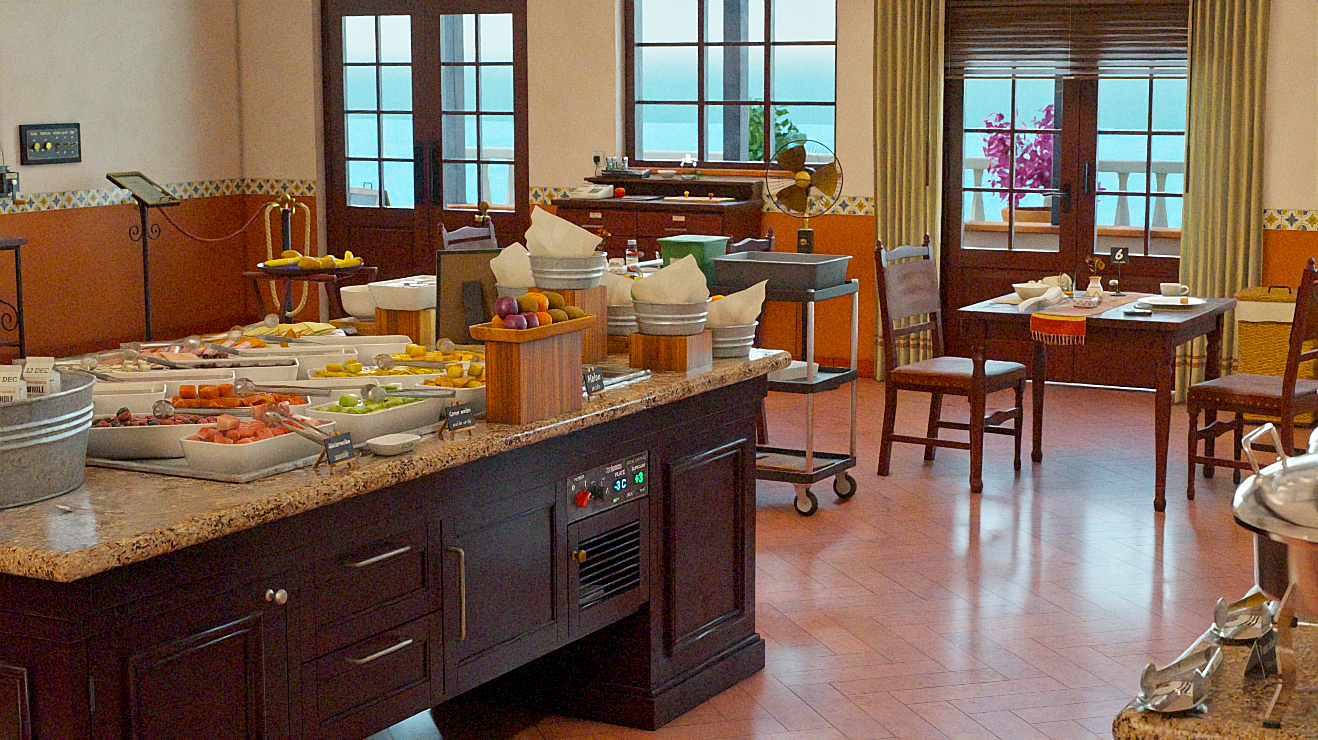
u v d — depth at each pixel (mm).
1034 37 10867
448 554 4572
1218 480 8665
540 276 5585
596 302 5645
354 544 4244
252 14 13273
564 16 12171
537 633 4924
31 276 11931
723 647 5801
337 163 13212
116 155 12467
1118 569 7147
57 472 3910
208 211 13219
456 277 5929
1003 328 8278
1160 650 6161
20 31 11735
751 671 5919
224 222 13360
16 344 11387
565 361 4833
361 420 4456
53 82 11981
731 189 11746
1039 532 7714
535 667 5606
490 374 4703
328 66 13149
